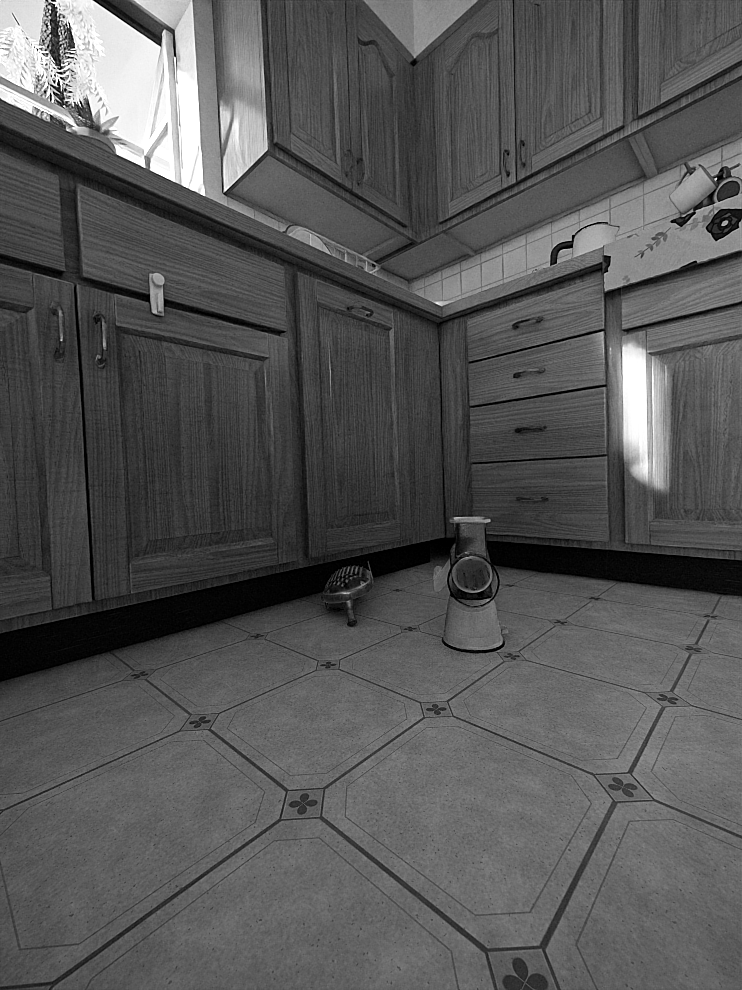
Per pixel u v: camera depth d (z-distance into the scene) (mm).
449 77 1811
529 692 641
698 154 1509
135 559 819
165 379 858
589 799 430
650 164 1536
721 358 1019
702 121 1382
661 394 1104
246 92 1460
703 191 1305
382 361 1321
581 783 452
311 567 1230
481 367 1437
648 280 1108
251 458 994
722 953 295
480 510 1463
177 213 892
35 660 781
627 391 1150
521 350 1356
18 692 707
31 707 656
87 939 318
